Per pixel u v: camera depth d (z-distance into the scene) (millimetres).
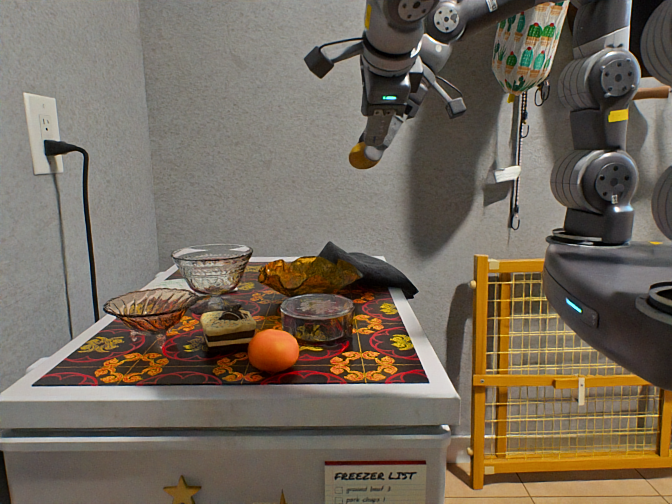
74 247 933
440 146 1334
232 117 1318
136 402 583
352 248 1390
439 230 1380
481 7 708
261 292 1013
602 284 561
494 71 1125
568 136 1329
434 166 1345
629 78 730
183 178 1350
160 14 1267
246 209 1368
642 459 1404
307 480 607
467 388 1476
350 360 680
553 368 1373
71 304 921
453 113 740
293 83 1301
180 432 602
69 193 916
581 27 749
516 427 1502
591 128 766
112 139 1102
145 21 1270
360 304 928
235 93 1306
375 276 1042
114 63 1116
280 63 1291
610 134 750
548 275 721
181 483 599
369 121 630
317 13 1267
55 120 861
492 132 1327
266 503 599
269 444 593
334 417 587
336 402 583
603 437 1494
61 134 890
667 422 1394
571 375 1356
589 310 563
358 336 768
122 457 601
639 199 1364
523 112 1288
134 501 613
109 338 767
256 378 628
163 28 1273
